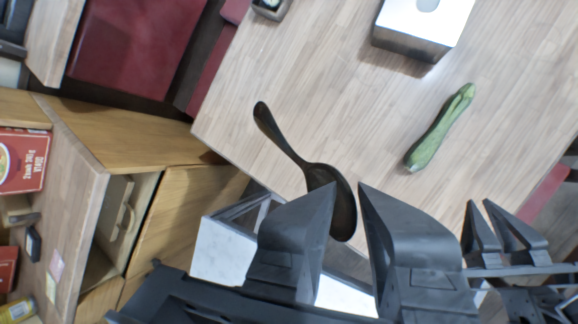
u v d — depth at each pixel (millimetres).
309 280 80
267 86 449
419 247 58
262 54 448
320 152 419
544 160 294
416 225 66
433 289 52
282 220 78
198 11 707
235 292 67
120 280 622
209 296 64
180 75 841
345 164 404
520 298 174
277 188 455
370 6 370
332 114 406
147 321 58
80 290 518
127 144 523
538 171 298
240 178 1019
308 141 426
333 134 408
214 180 793
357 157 395
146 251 652
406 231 63
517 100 303
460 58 328
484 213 328
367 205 101
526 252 196
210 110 502
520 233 202
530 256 191
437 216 354
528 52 293
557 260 772
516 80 302
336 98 402
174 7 629
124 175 577
